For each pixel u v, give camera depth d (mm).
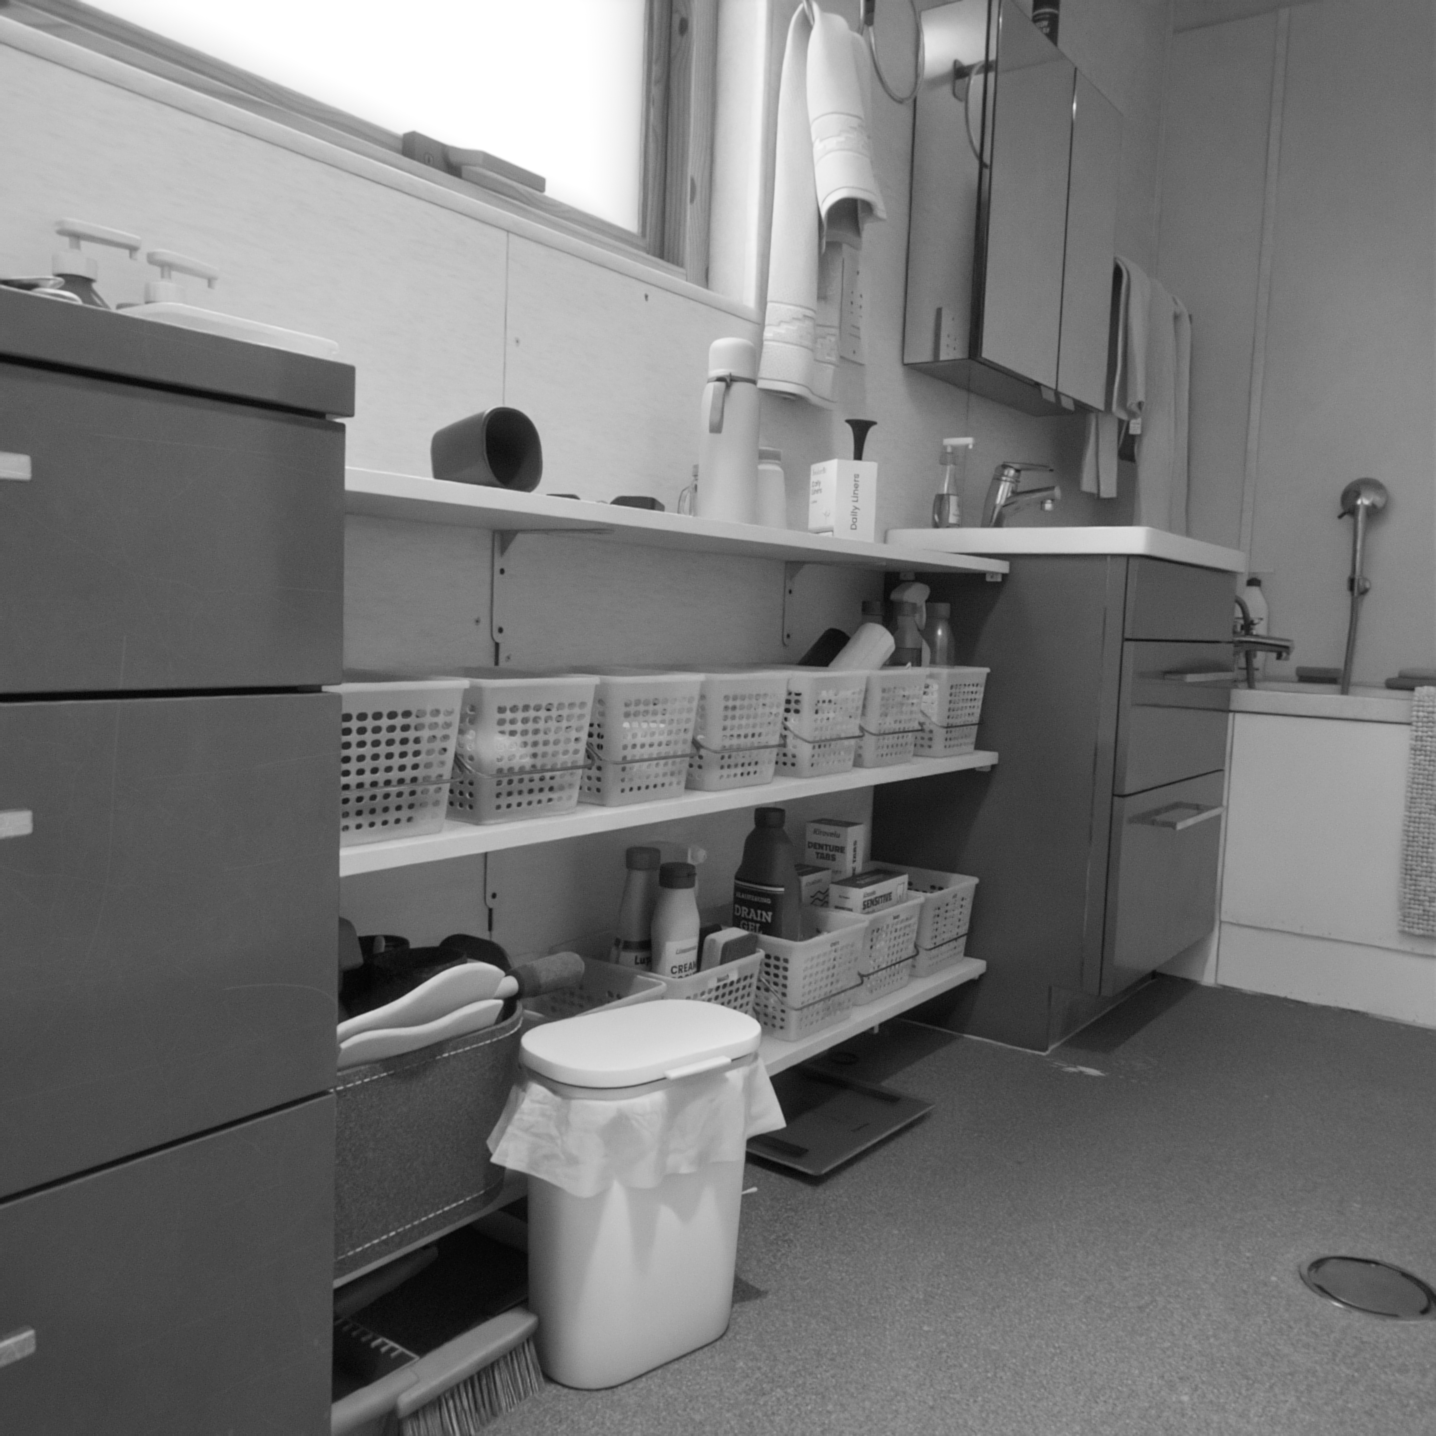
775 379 1767
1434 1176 1630
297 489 707
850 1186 1532
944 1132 1706
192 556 660
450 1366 1032
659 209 1808
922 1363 1172
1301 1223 1489
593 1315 1097
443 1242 1355
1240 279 3014
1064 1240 1422
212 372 657
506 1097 1153
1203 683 2239
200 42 1250
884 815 2179
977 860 2082
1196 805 2265
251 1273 724
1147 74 3001
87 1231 643
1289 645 2647
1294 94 2929
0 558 583
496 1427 1053
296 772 722
